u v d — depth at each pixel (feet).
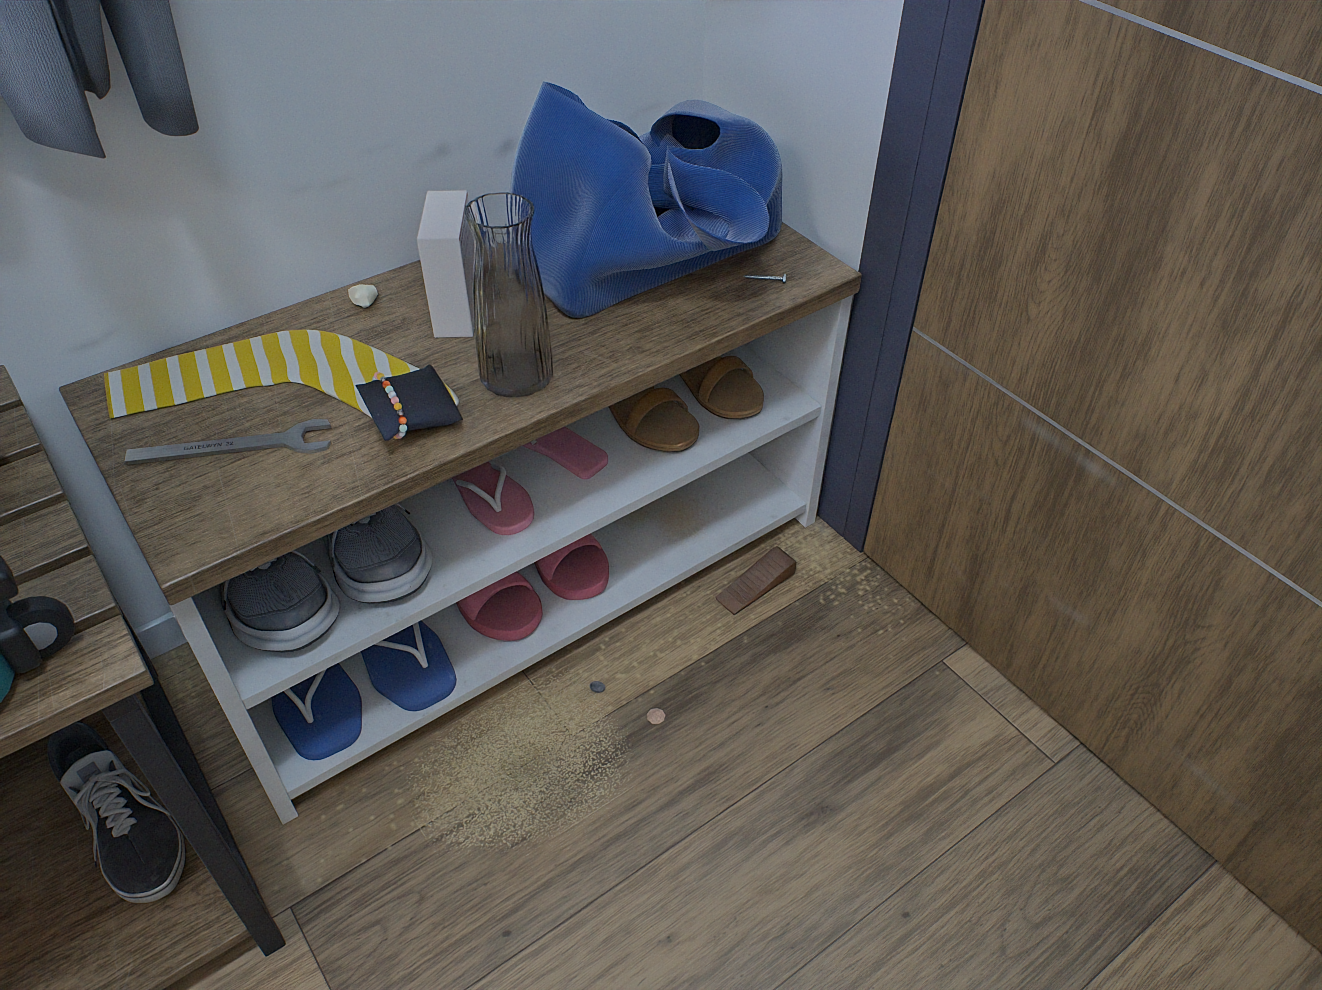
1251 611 3.473
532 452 4.542
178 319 3.895
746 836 4.170
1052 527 4.060
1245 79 2.781
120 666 2.654
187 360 3.813
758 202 3.961
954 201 3.774
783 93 4.320
